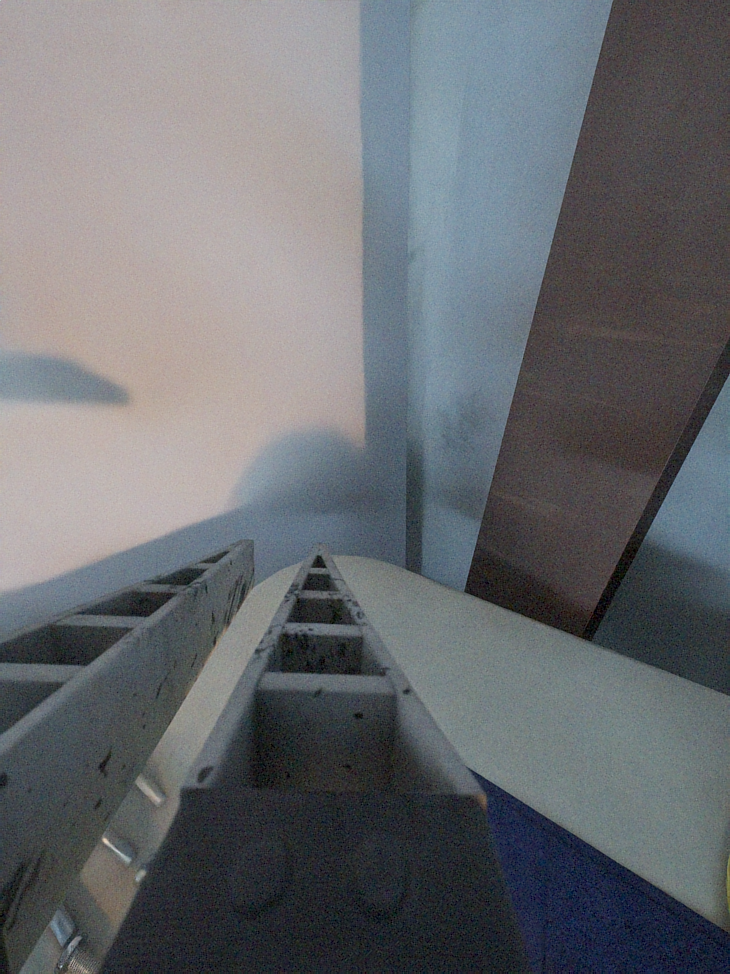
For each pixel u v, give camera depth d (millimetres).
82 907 161
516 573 431
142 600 70
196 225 430
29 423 372
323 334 586
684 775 228
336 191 542
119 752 51
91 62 341
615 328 296
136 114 371
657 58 241
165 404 454
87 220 365
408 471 938
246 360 510
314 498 657
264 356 527
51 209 346
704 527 503
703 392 443
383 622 320
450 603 347
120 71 355
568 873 182
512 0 517
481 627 323
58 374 378
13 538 385
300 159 494
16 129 320
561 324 326
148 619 59
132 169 379
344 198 553
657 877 184
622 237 278
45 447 385
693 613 540
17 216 333
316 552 98
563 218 304
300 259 529
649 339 281
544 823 200
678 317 265
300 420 596
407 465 935
